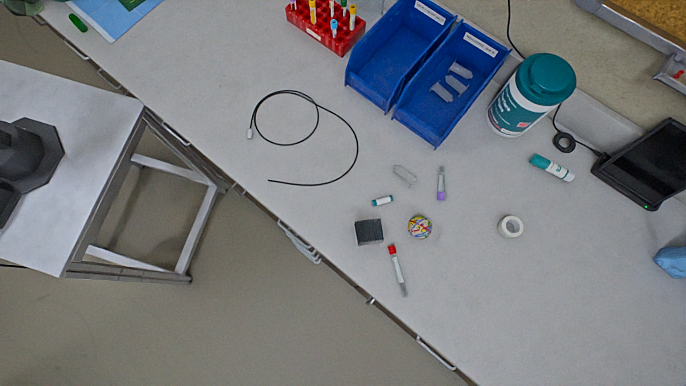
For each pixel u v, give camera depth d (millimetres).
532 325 749
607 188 829
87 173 906
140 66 932
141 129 979
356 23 927
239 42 949
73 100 964
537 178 837
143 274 1199
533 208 818
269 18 969
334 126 879
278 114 889
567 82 691
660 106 703
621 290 767
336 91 905
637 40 640
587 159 849
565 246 793
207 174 1463
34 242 859
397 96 857
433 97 892
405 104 883
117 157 917
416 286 774
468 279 776
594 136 834
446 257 790
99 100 963
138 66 932
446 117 877
